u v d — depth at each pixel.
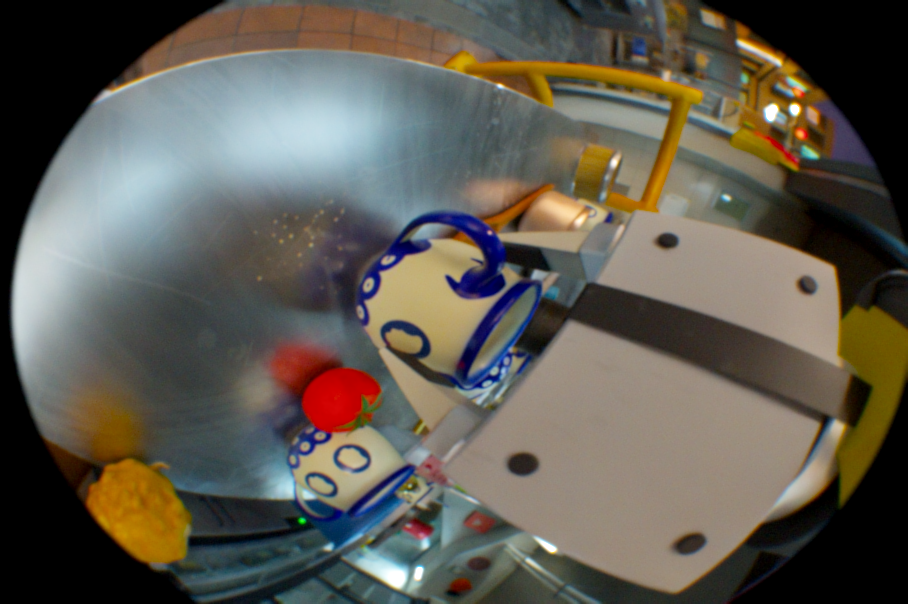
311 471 0.128
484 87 0.115
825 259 0.595
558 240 0.097
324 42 0.302
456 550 1.891
